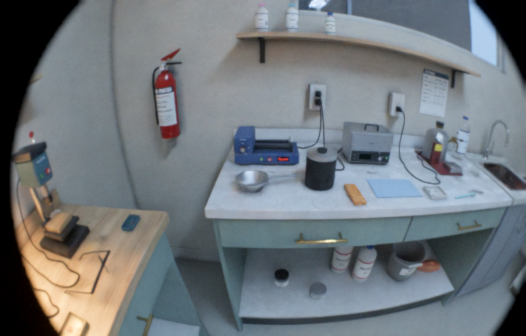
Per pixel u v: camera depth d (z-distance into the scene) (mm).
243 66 1064
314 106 1117
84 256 489
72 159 799
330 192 814
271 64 1061
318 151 797
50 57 511
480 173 969
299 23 958
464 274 1043
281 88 1119
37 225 539
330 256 1502
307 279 1340
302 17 942
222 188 834
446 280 1194
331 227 773
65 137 734
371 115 1173
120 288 428
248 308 1157
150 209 1467
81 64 743
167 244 717
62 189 730
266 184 860
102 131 1031
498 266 1041
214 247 1613
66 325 283
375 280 1296
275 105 1160
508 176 1053
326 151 793
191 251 1632
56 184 688
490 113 1099
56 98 627
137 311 470
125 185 1302
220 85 1107
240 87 1115
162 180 1361
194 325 1028
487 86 1012
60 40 534
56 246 464
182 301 912
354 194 775
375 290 1229
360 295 1210
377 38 973
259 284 1308
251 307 1164
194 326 1024
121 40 940
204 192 1399
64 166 742
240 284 1230
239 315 1116
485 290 1177
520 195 753
